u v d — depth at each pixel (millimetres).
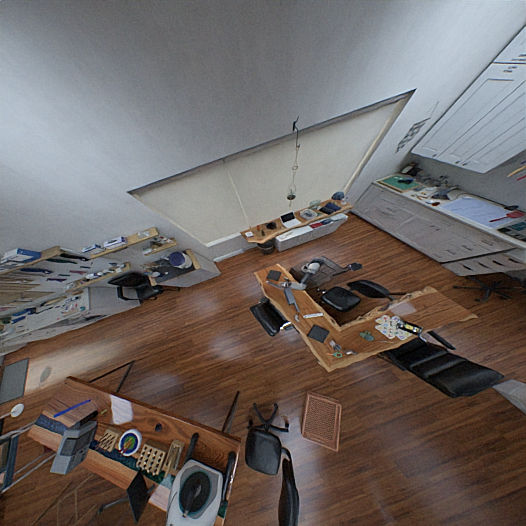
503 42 1060
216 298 2686
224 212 1818
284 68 794
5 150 721
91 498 1747
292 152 1363
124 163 940
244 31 645
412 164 2129
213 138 984
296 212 2425
